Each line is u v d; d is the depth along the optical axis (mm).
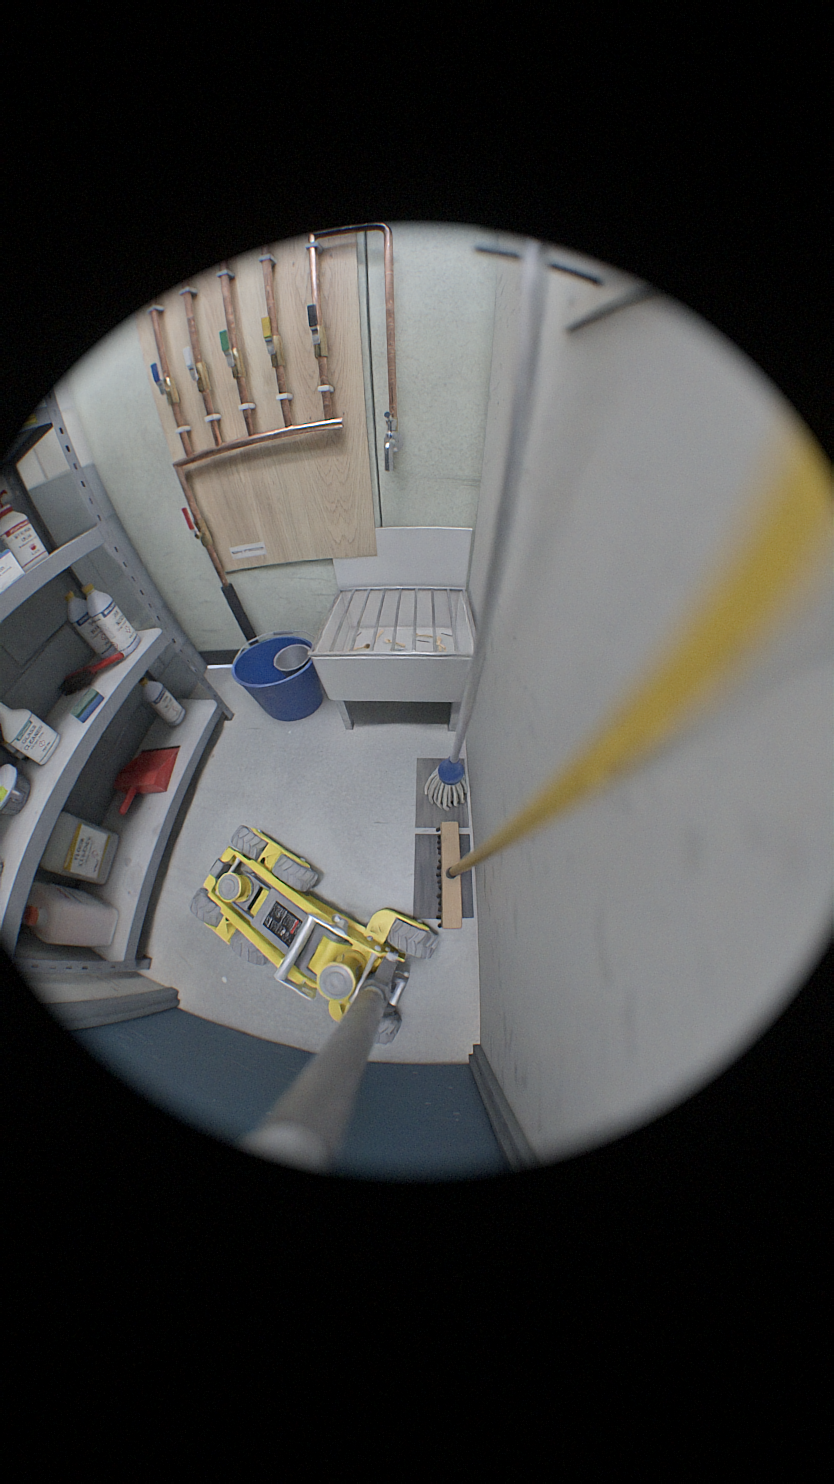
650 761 168
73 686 533
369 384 488
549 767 344
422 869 760
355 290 280
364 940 529
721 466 81
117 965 379
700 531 110
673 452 110
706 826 112
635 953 139
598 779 117
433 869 759
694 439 91
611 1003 141
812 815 52
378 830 840
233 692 1228
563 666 312
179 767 833
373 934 577
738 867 85
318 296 271
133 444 484
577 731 279
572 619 286
